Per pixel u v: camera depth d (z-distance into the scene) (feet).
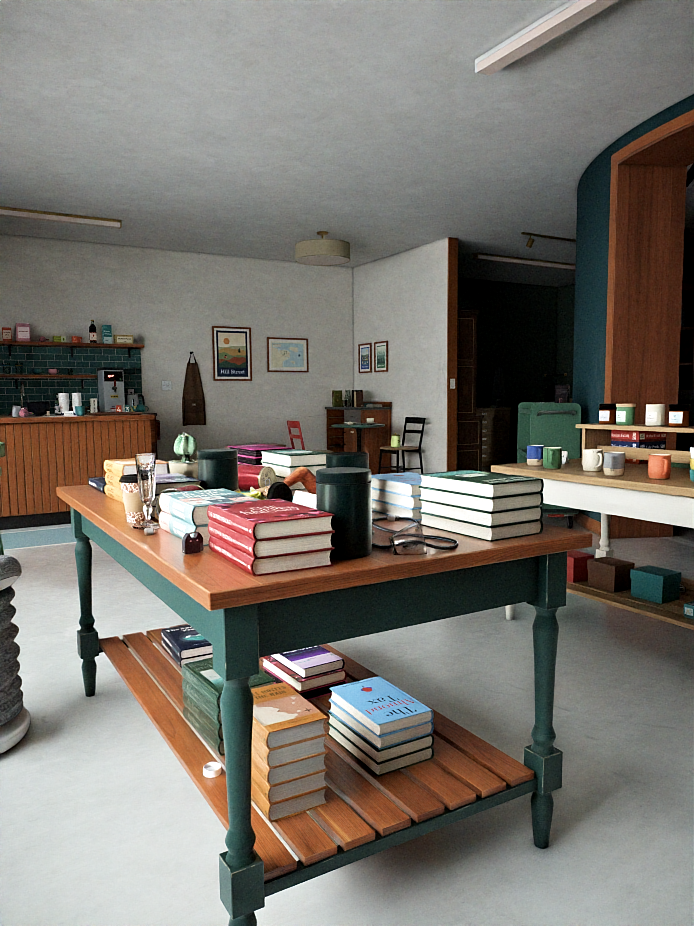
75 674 9.042
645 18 11.057
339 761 5.551
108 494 7.293
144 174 18.529
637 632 10.410
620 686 8.501
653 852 5.426
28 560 15.450
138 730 7.502
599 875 5.174
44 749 7.116
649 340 16.730
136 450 20.620
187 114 14.627
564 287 38.364
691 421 22.774
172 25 11.122
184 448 7.769
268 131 15.611
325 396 32.082
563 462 11.034
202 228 24.524
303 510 4.403
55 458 19.526
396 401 29.868
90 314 26.713
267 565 4.081
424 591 4.707
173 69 12.614
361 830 4.668
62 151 16.742
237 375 29.836
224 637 3.924
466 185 19.795
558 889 5.032
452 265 26.433
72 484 19.810
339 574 4.117
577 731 7.381
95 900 4.969
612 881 5.109
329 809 4.908
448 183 19.590
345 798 5.102
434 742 5.839
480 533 5.036
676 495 8.440
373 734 5.416
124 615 11.474
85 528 7.895
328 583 4.085
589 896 4.959
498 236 26.237
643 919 4.737
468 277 35.363
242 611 3.963
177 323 28.404
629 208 16.355
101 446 20.158
